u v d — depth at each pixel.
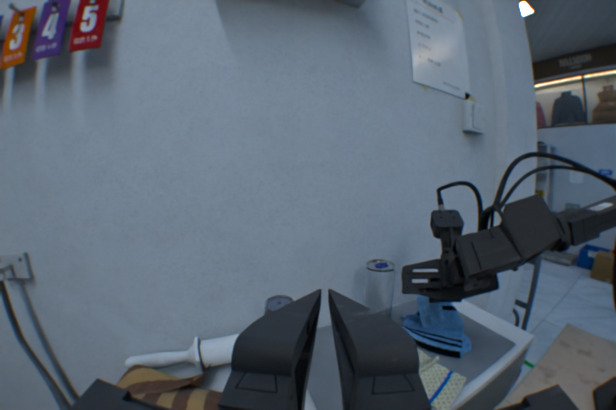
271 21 0.336
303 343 0.078
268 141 0.373
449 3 0.469
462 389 0.267
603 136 1.867
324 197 0.426
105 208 0.295
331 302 0.120
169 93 0.304
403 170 0.482
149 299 0.340
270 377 0.059
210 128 0.337
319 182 0.418
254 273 0.401
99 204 0.290
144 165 0.309
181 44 0.294
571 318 1.238
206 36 0.305
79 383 0.297
